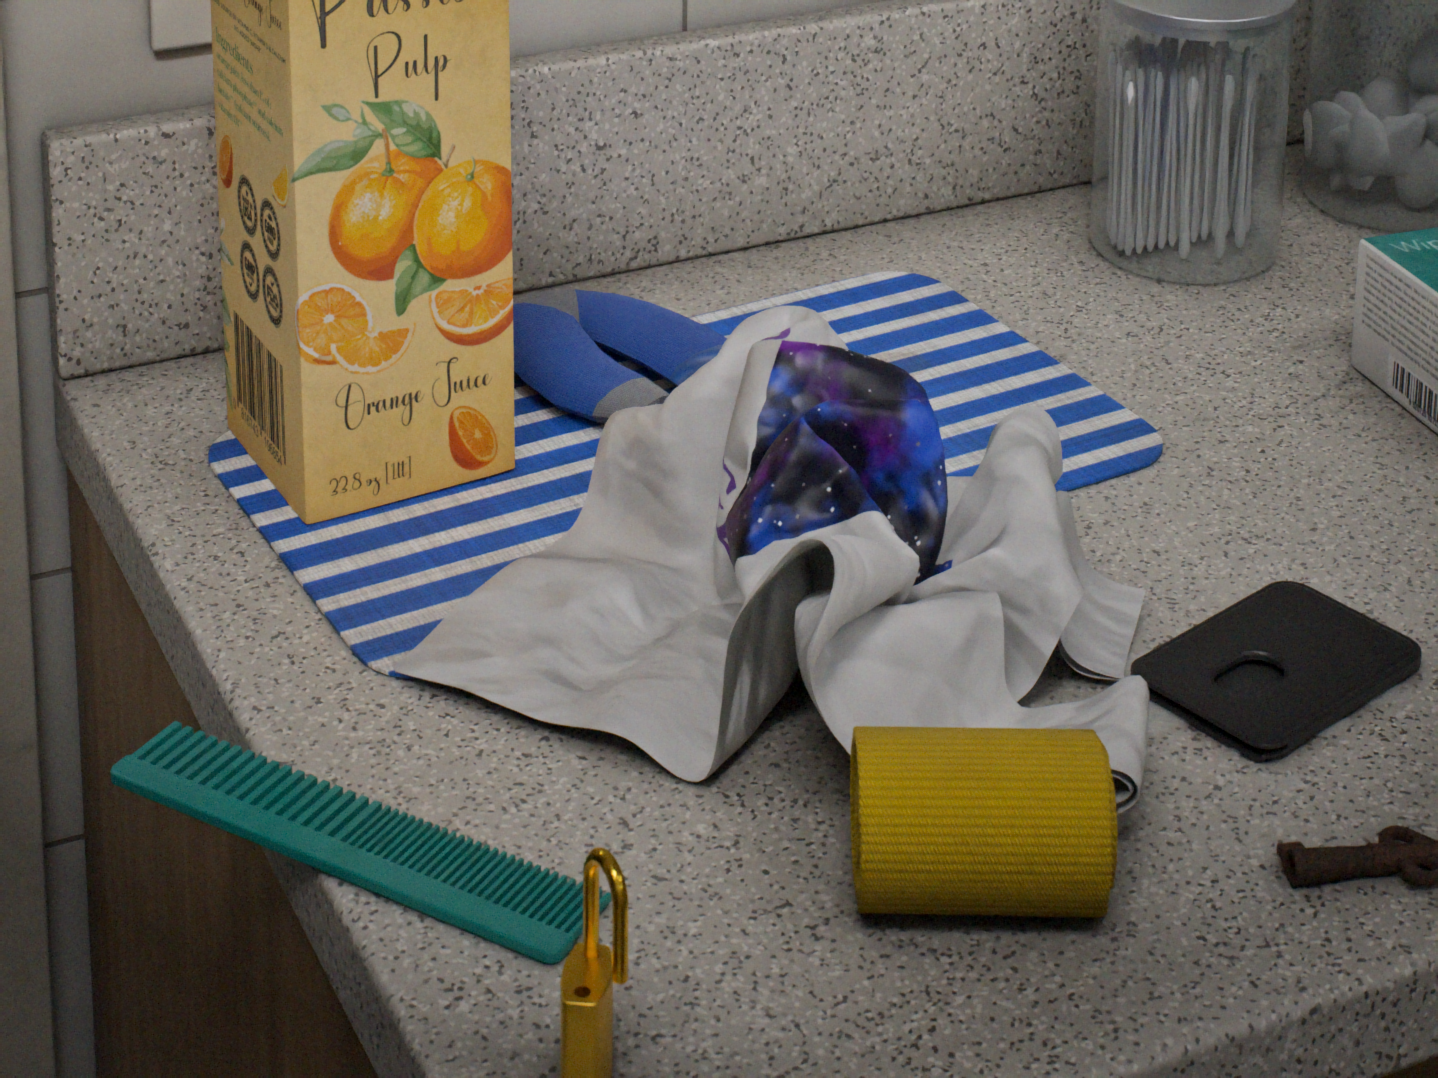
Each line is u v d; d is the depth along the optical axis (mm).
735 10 1283
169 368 1170
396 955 815
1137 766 864
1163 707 940
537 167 1233
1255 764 912
